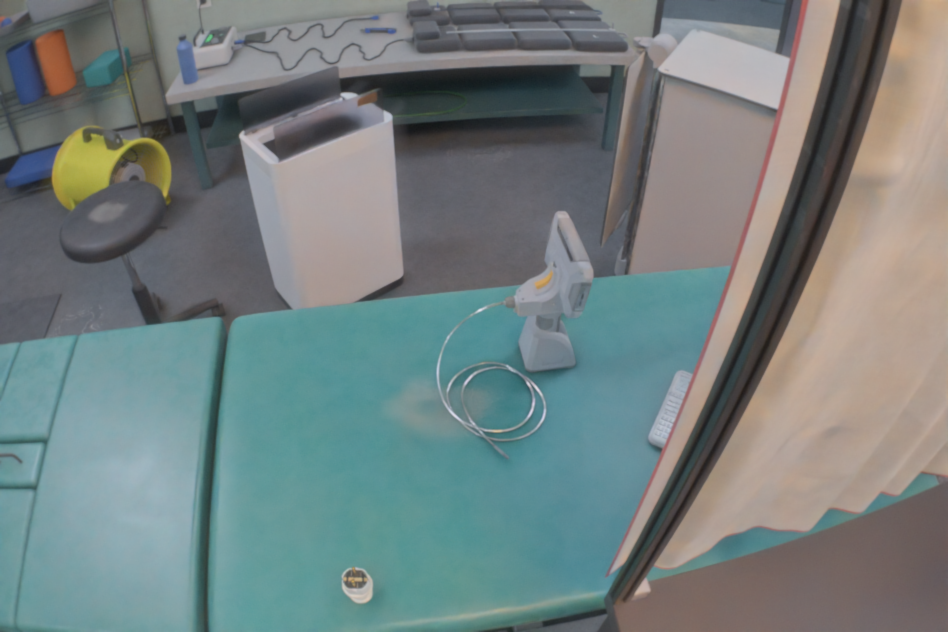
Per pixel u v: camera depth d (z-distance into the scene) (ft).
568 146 9.107
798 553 2.126
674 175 4.994
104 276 7.056
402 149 8.987
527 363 3.662
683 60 4.611
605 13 9.431
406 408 3.496
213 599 2.661
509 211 7.905
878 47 0.655
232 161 8.871
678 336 3.897
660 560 2.087
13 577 2.552
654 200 5.252
